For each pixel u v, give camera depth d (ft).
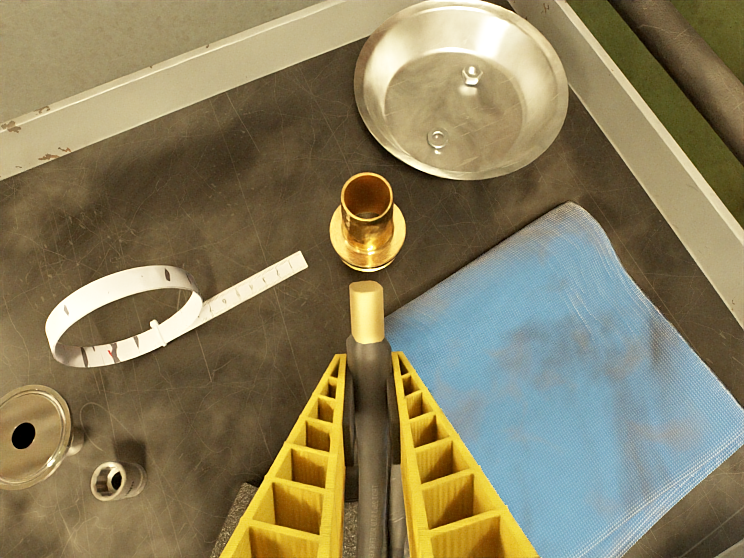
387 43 1.160
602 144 1.175
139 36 1.613
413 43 1.201
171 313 1.043
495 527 0.227
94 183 1.159
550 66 1.108
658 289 1.045
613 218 1.105
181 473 0.932
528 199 1.125
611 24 1.638
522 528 0.868
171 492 0.920
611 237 1.089
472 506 0.262
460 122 1.155
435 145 1.119
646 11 1.221
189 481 0.927
